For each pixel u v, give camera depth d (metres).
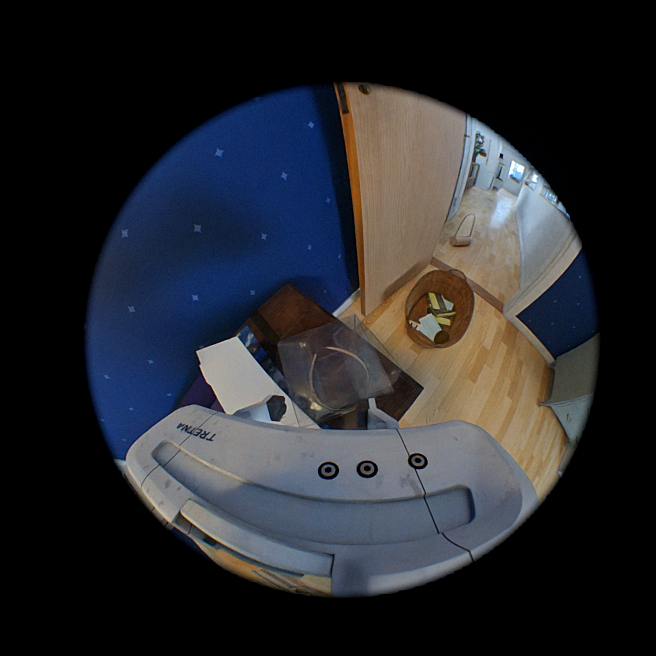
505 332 0.766
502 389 0.639
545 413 0.465
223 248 0.296
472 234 1.223
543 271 0.399
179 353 0.340
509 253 1.062
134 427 0.218
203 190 0.164
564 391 0.312
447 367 0.764
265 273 0.448
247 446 0.055
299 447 0.058
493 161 1.207
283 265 0.480
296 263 0.515
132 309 0.165
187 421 0.061
